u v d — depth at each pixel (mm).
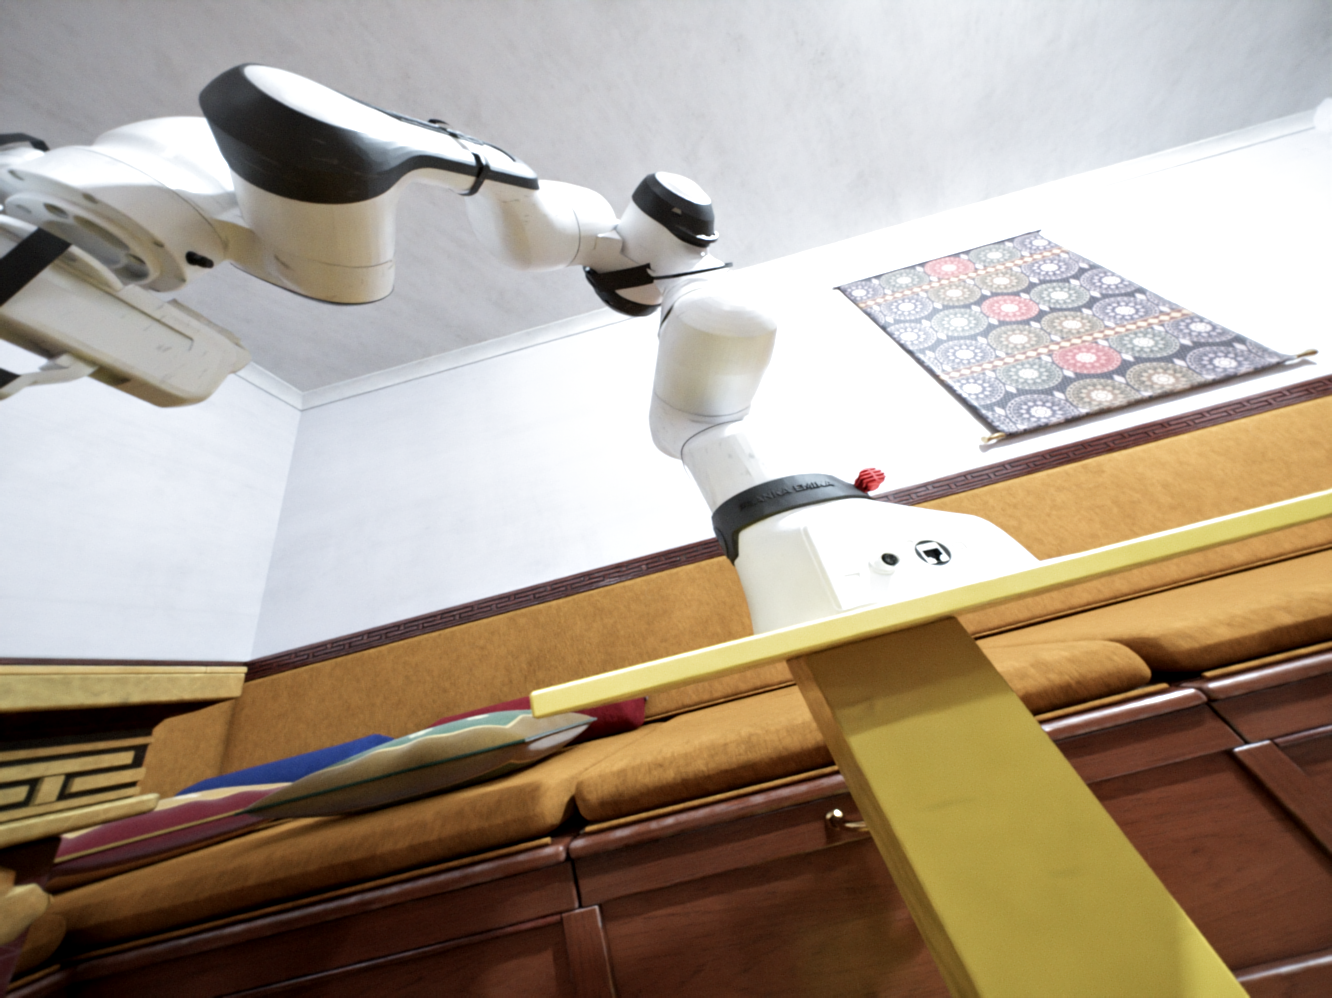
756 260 2217
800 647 164
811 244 2207
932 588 248
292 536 1862
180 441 1680
